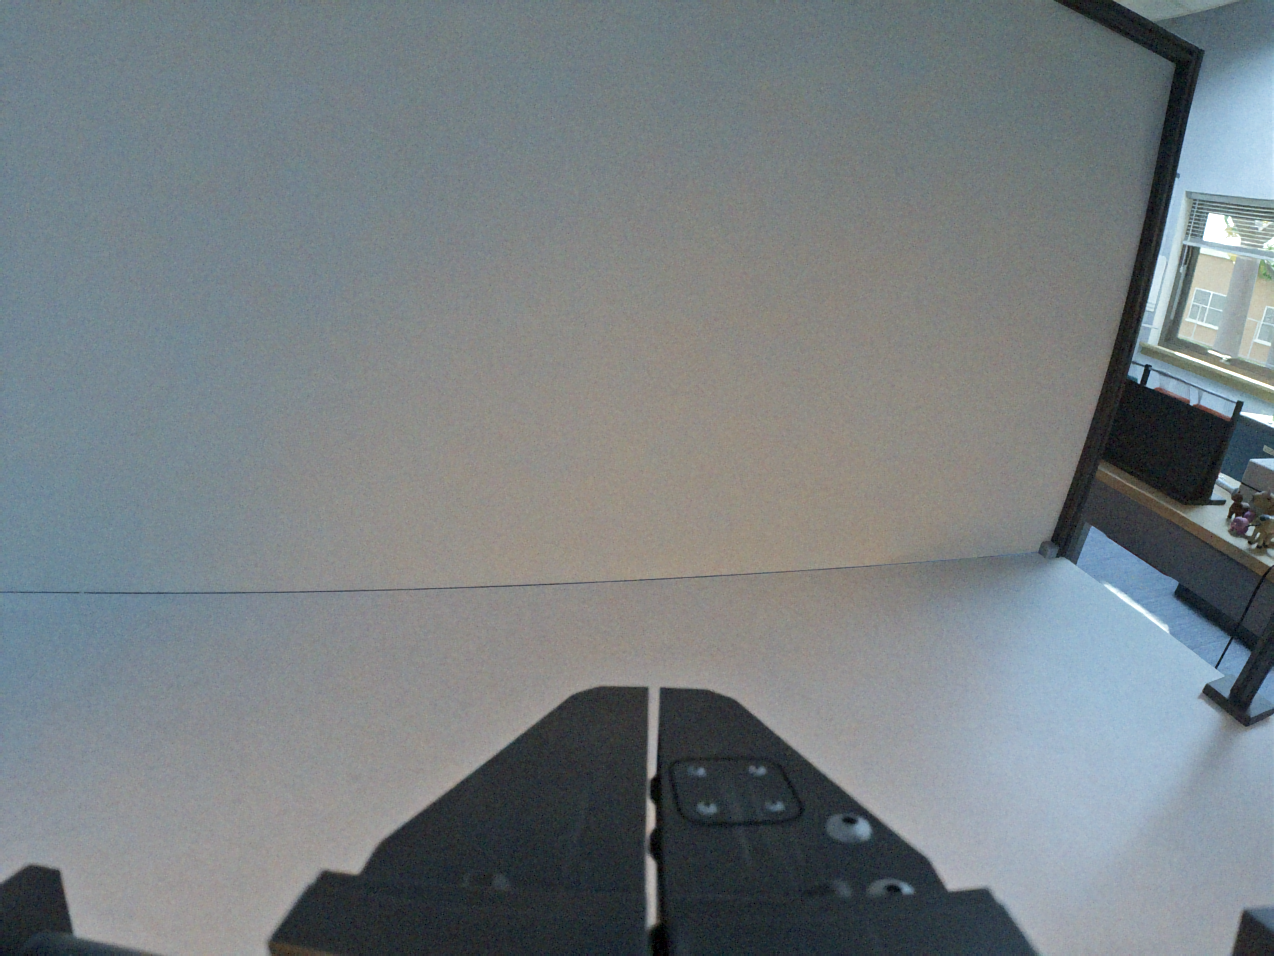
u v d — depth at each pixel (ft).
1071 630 2.135
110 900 0.923
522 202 1.618
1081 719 1.691
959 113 1.795
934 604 2.230
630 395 1.917
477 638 1.813
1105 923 1.080
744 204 1.765
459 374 1.762
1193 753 1.548
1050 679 1.865
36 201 1.266
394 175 1.509
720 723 0.379
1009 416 2.336
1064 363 2.308
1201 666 1.956
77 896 0.913
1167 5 8.730
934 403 2.215
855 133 1.751
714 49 1.566
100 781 1.141
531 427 1.879
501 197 1.600
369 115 1.432
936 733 1.624
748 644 1.926
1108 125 1.932
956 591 2.327
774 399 2.045
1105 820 1.340
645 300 1.810
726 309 1.882
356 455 1.776
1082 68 1.818
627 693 0.420
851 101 1.708
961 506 2.454
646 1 1.474
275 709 1.448
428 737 1.452
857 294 1.967
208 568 1.786
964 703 1.743
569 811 0.282
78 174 1.275
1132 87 1.890
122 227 1.361
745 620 2.039
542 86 1.509
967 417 2.281
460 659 1.722
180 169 1.352
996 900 0.188
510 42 1.443
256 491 1.737
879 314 2.015
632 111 1.588
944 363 2.157
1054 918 1.102
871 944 0.172
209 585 1.807
